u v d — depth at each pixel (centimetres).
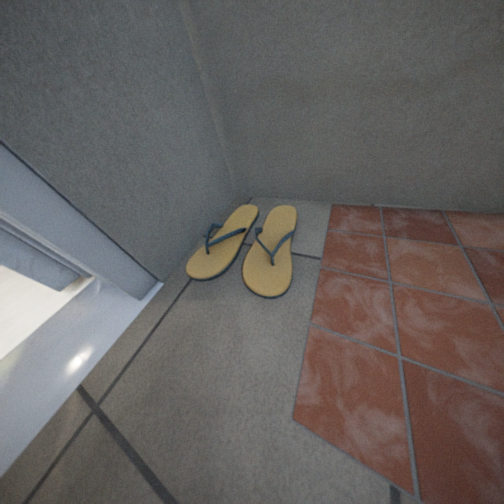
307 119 33.2
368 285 26.0
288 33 26.4
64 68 18.9
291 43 27.0
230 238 38.7
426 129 27.5
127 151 25.7
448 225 30.8
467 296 22.3
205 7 28.1
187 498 15.5
